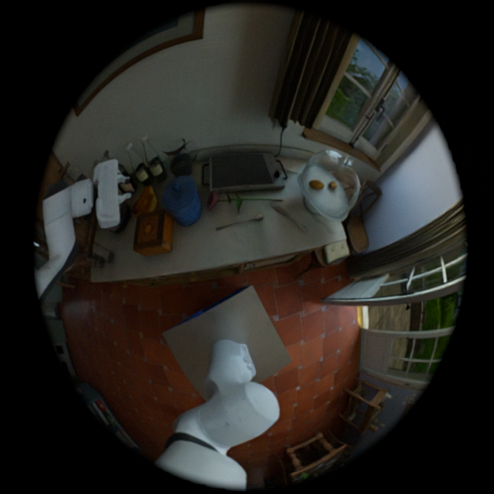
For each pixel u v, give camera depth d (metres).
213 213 0.491
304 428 0.677
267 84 0.277
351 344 1.174
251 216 0.508
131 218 0.436
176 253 0.431
